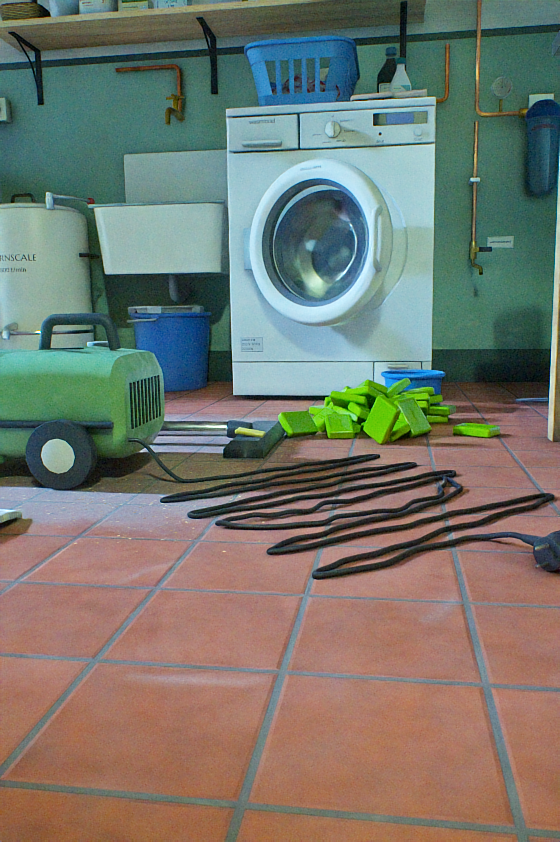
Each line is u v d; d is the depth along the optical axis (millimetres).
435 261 2615
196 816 393
